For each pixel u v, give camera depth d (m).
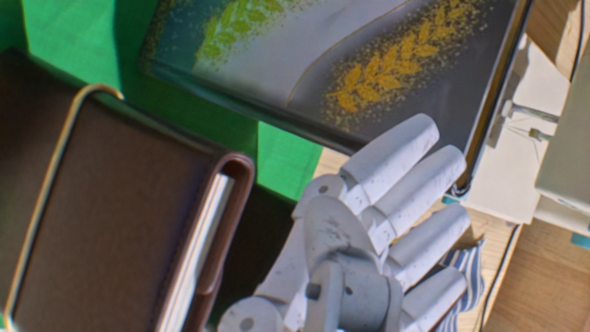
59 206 0.246
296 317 0.168
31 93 0.276
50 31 0.323
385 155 0.198
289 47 0.326
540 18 0.840
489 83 0.278
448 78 0.285
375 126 0.295
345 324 0.120
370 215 0.207
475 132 0.282
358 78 0.304
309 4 0.327
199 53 0.352
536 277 0.990
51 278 0.237
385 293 0.123
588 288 0.954
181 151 0.225
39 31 0.318
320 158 0.548
